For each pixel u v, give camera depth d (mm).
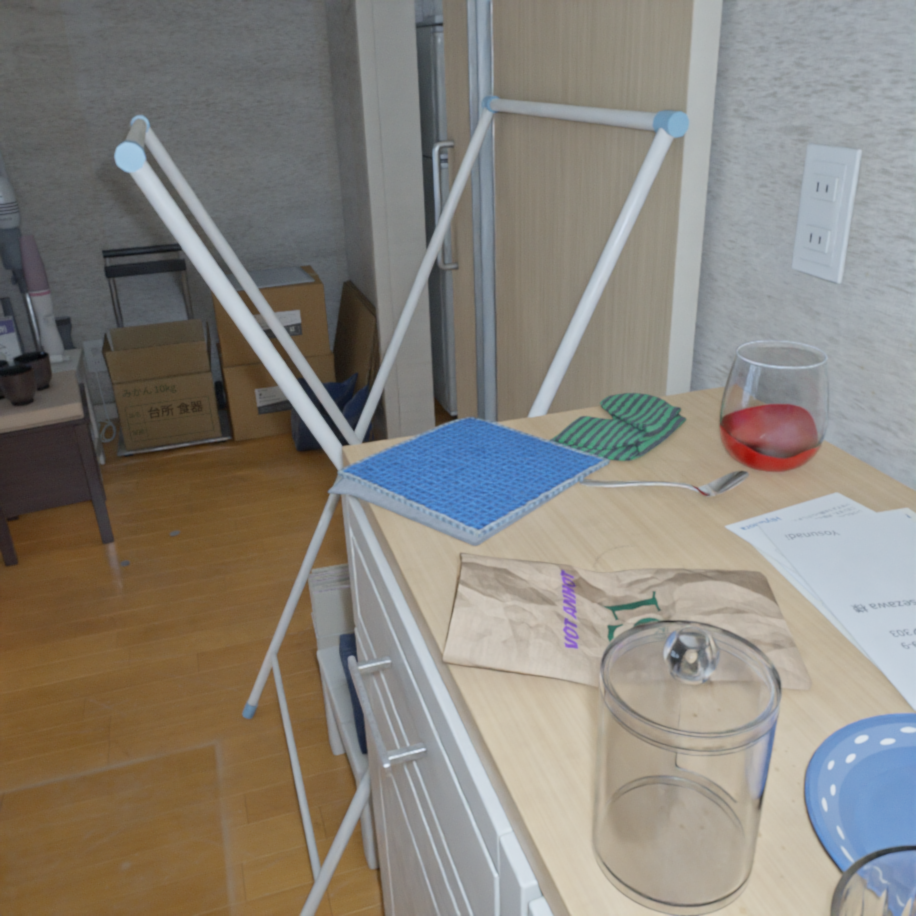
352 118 2755
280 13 2859
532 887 422
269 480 2697
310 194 3124
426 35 2587
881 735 442
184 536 2393
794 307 863
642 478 754
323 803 1513
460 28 1523
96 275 3009
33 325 2898
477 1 1461
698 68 889
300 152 3056
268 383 2938
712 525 676
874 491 717
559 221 1255
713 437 828
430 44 2567
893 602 570
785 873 388
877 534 650
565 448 808
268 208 3098
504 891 455
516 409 1566
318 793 1535
